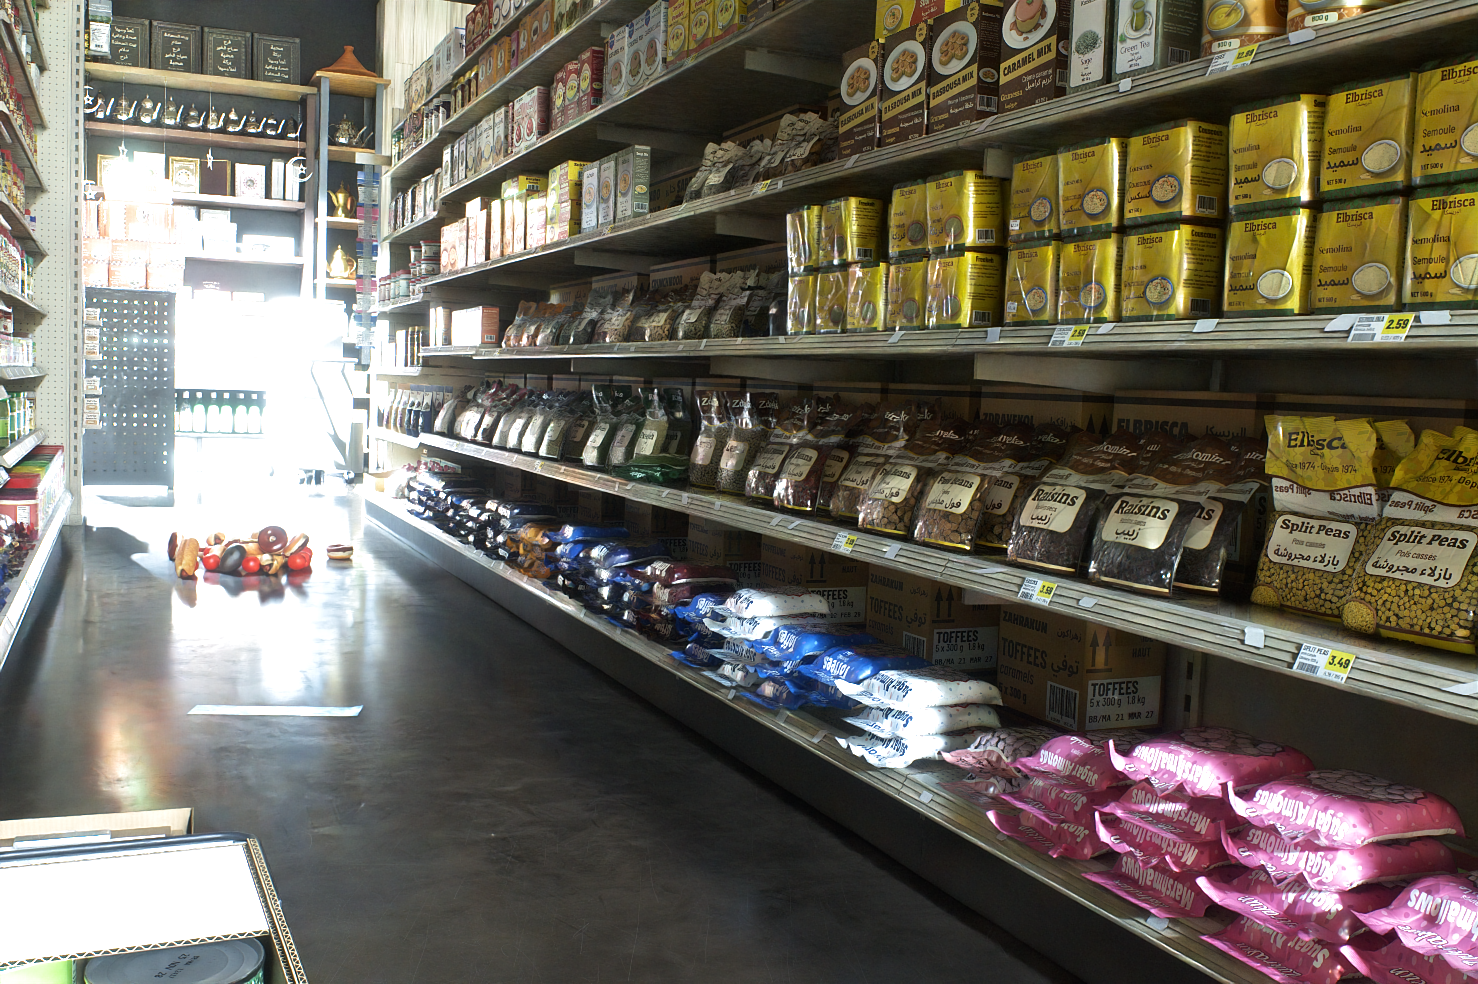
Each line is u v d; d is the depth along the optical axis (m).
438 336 4.920
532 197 3.783
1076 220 1.614
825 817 2.125
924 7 1.931
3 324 4.065
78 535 5.213
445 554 4.670
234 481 7.968
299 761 2.316
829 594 2.867
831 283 2.185
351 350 9.819
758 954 1.599
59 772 2.193
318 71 8.994
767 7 2.508
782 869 1.887
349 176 9.704
